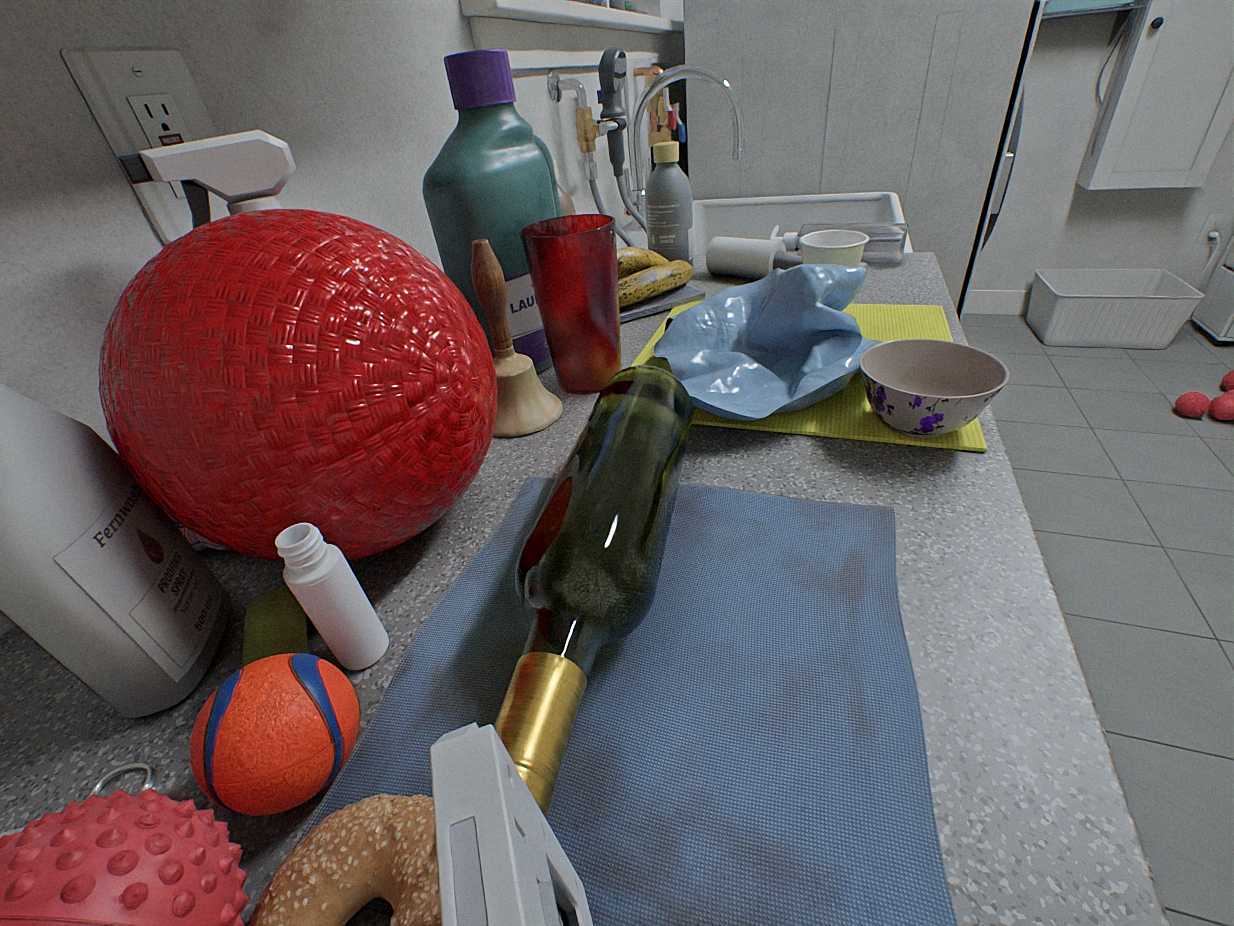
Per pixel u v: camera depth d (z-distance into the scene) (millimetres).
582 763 240
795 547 333
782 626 288
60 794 254
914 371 437
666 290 696
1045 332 2349
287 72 483
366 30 555
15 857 151
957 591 294
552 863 144
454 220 476
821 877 197
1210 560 1347
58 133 344
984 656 261
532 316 546
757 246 729
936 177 1249
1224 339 2167
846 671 262
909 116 1202
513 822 110
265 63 463
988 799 211
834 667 265
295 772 212
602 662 282
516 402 476
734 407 419
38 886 146
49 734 281
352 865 194
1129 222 2315
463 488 341
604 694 267
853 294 496
